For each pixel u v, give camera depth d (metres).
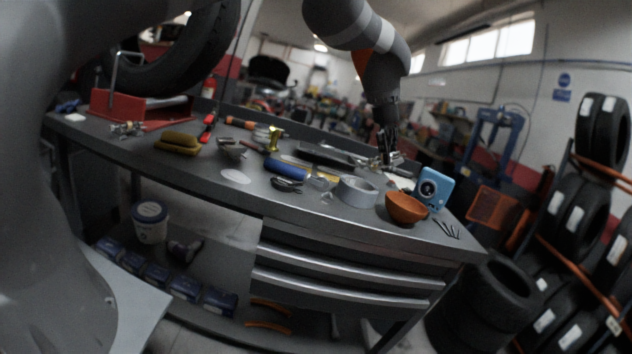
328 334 0.892
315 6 0.327
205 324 0.739
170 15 0.179
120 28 0.142
